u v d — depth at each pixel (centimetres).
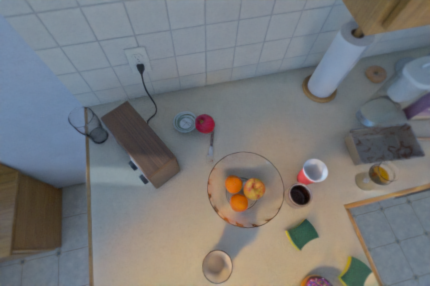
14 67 74.6
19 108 91.5
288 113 98.9
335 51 81.4
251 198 79.3
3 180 132.2
